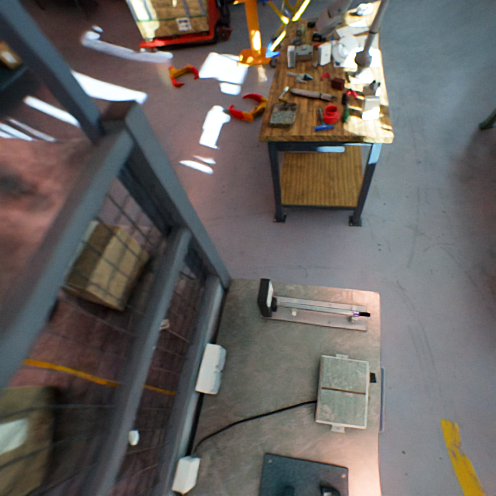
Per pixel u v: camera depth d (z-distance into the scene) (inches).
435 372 63.52
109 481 19.95
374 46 74.25
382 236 83.21
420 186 89.79
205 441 34.54
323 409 31.84
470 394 60.36
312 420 33.96
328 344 38.06
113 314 28.03
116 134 18.68
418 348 66.86
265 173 103.05
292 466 31.41
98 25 203.86
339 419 31.05
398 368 65.53
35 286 13.45
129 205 106.05
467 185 87.22
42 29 203.60
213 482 32.12
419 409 60.45
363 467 30.60
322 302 40.59
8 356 12.40
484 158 91.37
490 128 97.23
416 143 99.29
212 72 146.10
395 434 58.94
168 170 24.49
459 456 56.15
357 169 86.05
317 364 37.06
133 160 21.85
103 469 19.66
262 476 31.35
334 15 54.46
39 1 220.03
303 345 38.50
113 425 21.00
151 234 32.29
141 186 24.96
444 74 115.94
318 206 82.74
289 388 36.18
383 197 89.89
